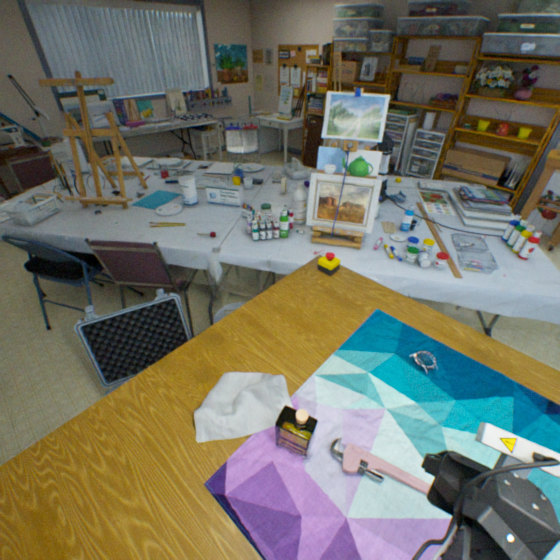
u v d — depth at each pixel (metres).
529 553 0.271
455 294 1.408
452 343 0.947
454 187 2.385
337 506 0.601
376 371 0.862
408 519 0.582
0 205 2.018
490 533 0.280
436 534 0.561
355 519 0.583
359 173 1.443
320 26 4.113
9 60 3.108
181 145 5.040
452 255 1.581
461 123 3.478
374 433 0.720
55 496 0.602
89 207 1.997
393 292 1.143
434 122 3.705
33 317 2.163
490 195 2.034
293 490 0.623
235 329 0.984
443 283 1.401
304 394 0.803
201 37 4.486
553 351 1.974
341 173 1.464
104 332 1.470
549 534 0.265
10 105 3.286
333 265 1.190
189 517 0.582
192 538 0.556
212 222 1.832
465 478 0.401
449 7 2.839
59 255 1.653
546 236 3.259
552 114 2.907
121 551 0.536
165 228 1.769
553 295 1.331
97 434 0.707
